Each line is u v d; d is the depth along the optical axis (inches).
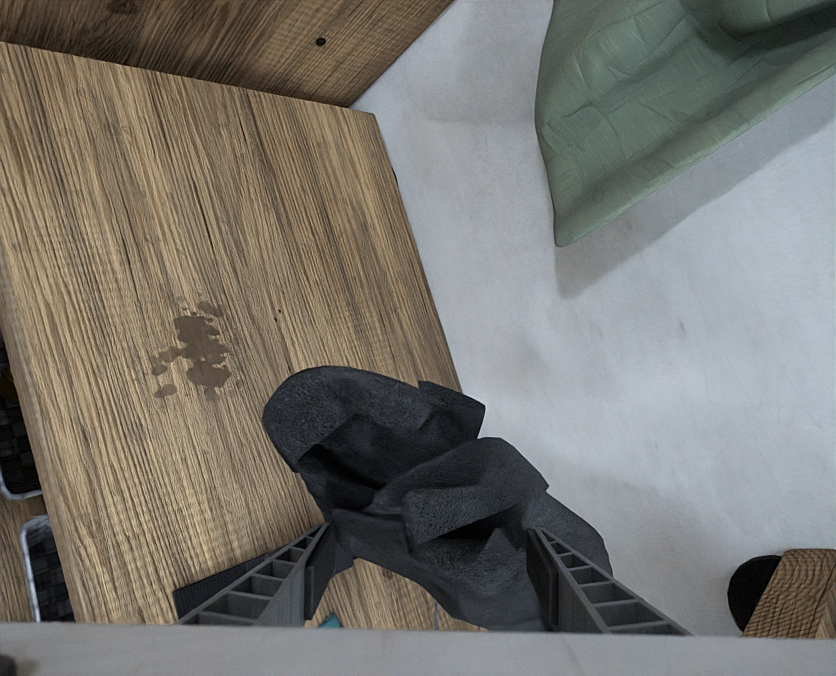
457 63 21.32
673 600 18.79
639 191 12.21
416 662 2.12
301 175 20.48
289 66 21.51
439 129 22.43
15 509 25.99
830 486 15.14
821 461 15.19
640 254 17.67
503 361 22.09
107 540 13.35
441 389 5.59
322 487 6.31
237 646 2.22
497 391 22.55
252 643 2.24
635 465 18.94
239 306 17.36
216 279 17.07
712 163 15.84
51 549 26.35
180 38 18.38
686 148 11.98
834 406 14.78
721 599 17.67
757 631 12.49
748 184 15.32
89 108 15.82
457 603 7.18
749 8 11.97
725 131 11.42
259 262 18.27
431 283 24.10
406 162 23.97
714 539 17.52
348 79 23.53
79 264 14.55
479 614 7.27
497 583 6.79
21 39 16.49
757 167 15.11
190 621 3.94
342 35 20.71
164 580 13.95
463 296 22.98
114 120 16.22
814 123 14.10
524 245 20.57
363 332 20.49
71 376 13.75
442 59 21.77
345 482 5.99
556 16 17.16
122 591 13.28
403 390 4.93
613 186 13.08
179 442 15.07
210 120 18.45
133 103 16.76
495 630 7.47
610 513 19.90
